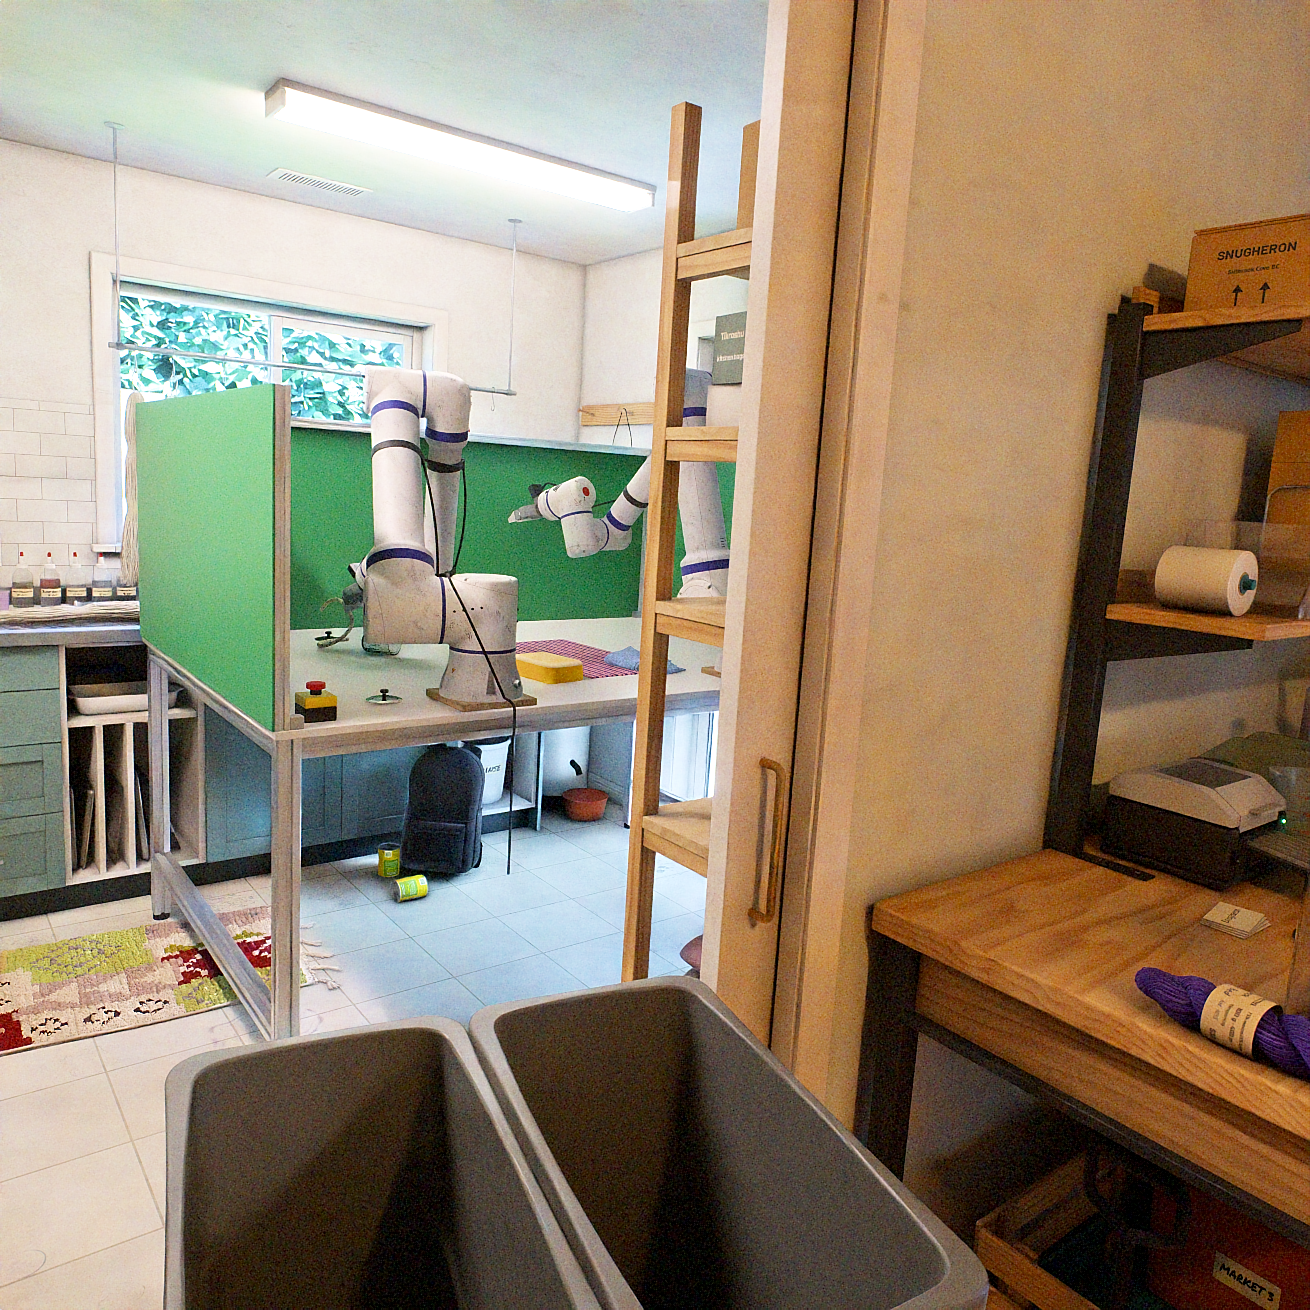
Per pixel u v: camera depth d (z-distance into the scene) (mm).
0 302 3297
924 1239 782
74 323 3431
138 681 3436
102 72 2619
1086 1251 1632
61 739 3070
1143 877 1497
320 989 2804
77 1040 2490
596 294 4551
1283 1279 1445
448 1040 1008
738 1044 1053
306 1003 2727
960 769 1461
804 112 1143
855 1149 875
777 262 1154
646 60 2347
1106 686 1681
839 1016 1378
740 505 1206
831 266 1206
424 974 2923
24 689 2973
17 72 2654
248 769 3416
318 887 3486
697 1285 1129
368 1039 1011
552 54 2344
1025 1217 1479
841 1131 898
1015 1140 1737
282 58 2460
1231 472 1836
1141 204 1516
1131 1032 1080
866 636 1263
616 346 4449
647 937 1764
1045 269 1396
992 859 1551
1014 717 1526
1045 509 1489
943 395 1305
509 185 3409
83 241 3410
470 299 4287
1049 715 1586
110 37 2397
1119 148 1458
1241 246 1402
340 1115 1011
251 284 3738
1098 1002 1114
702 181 3239
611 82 2487
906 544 1307
